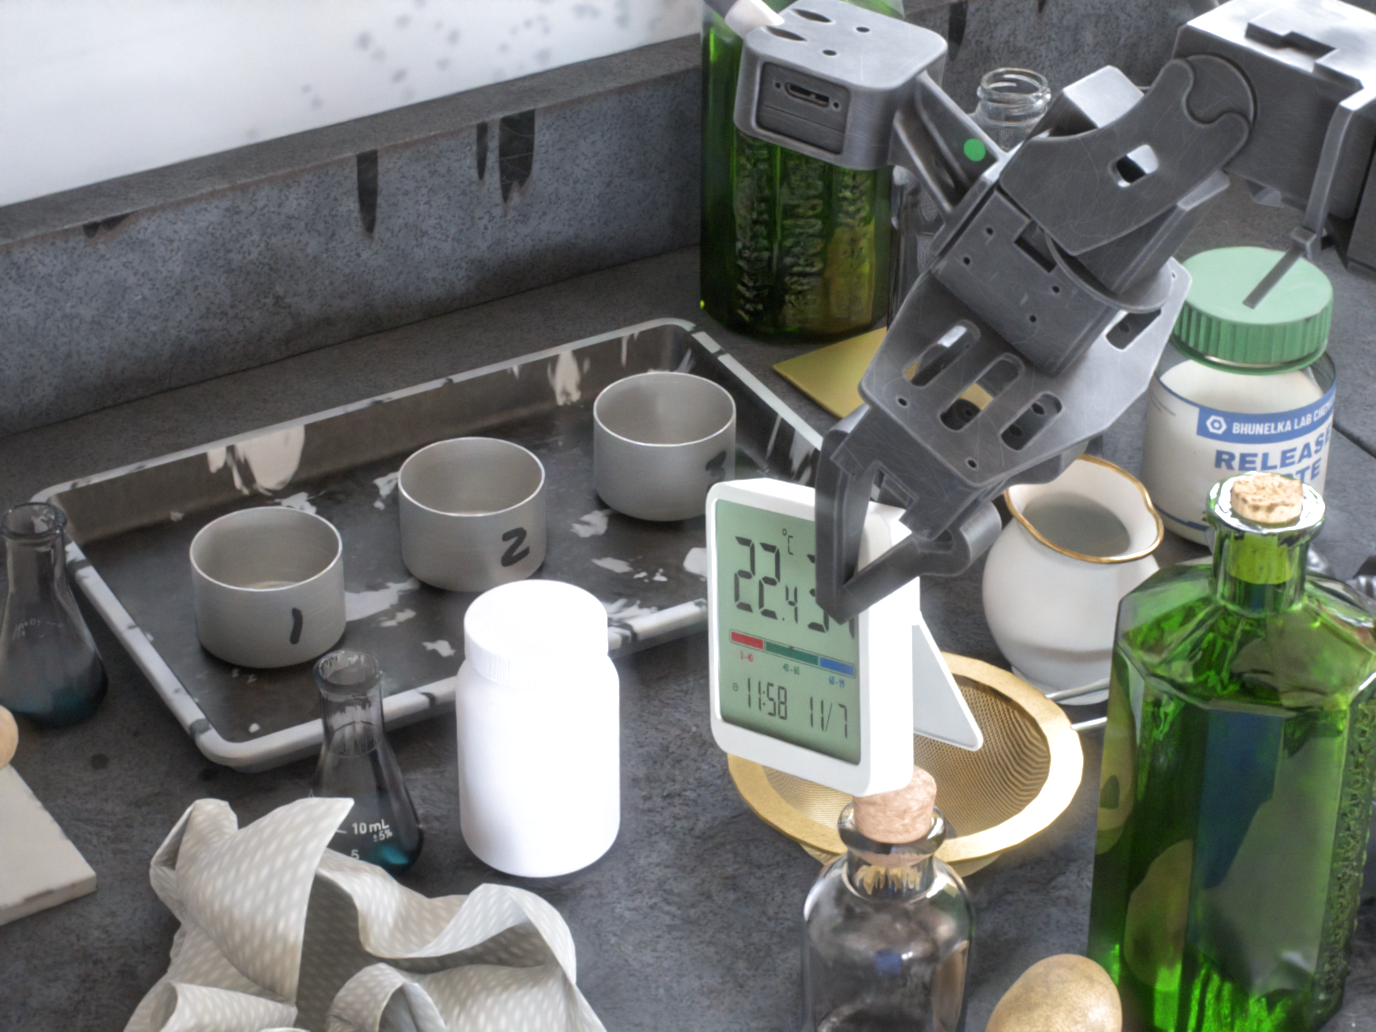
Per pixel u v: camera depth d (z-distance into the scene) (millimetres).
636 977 1199
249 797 1280
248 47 1487
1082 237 937
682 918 1225
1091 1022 1121
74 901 1230
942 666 1054
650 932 1218
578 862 1237
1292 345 1365
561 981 1163
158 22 1459
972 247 971
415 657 1350
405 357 1538
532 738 1203
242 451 1439
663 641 1355
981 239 968
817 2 999
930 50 980
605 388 1511
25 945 1211
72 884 1227
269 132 1512
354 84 1523
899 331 957
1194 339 1374
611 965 1204
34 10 1427
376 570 1398
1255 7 921
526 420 1492
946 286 980
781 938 1216
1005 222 962
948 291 980
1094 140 925
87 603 1381
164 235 1473
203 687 1333
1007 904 1232
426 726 1316
